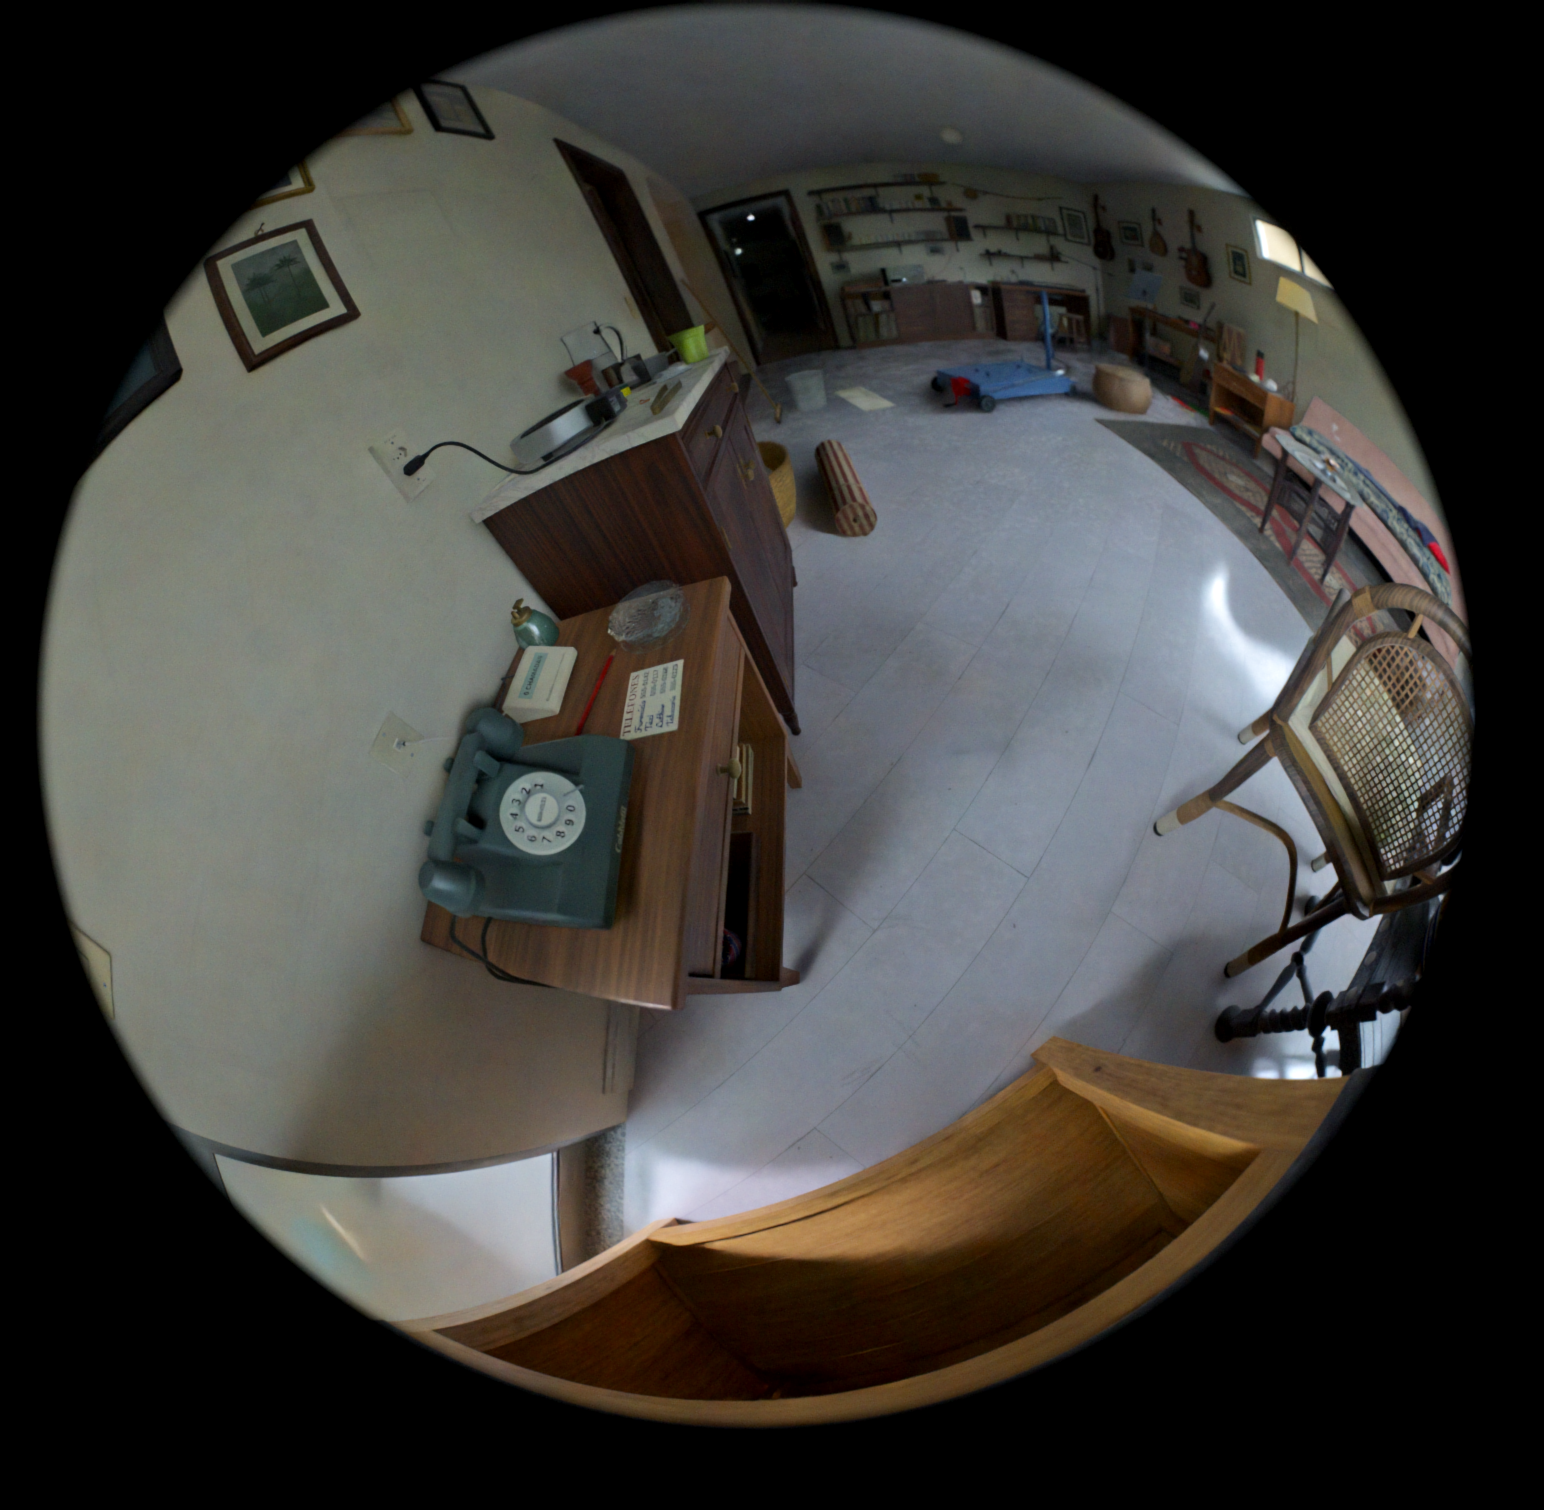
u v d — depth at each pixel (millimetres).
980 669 1102
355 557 401
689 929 360
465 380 551
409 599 498
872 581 1420
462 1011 454
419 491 489
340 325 251
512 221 510
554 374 818
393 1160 210
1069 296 2609
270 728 282
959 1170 411
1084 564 1184
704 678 508
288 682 309
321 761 348
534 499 591
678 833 403
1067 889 730
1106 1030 526
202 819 175
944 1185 399
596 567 713
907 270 2806
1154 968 549
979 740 993
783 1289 298
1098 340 3023
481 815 359
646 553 689
